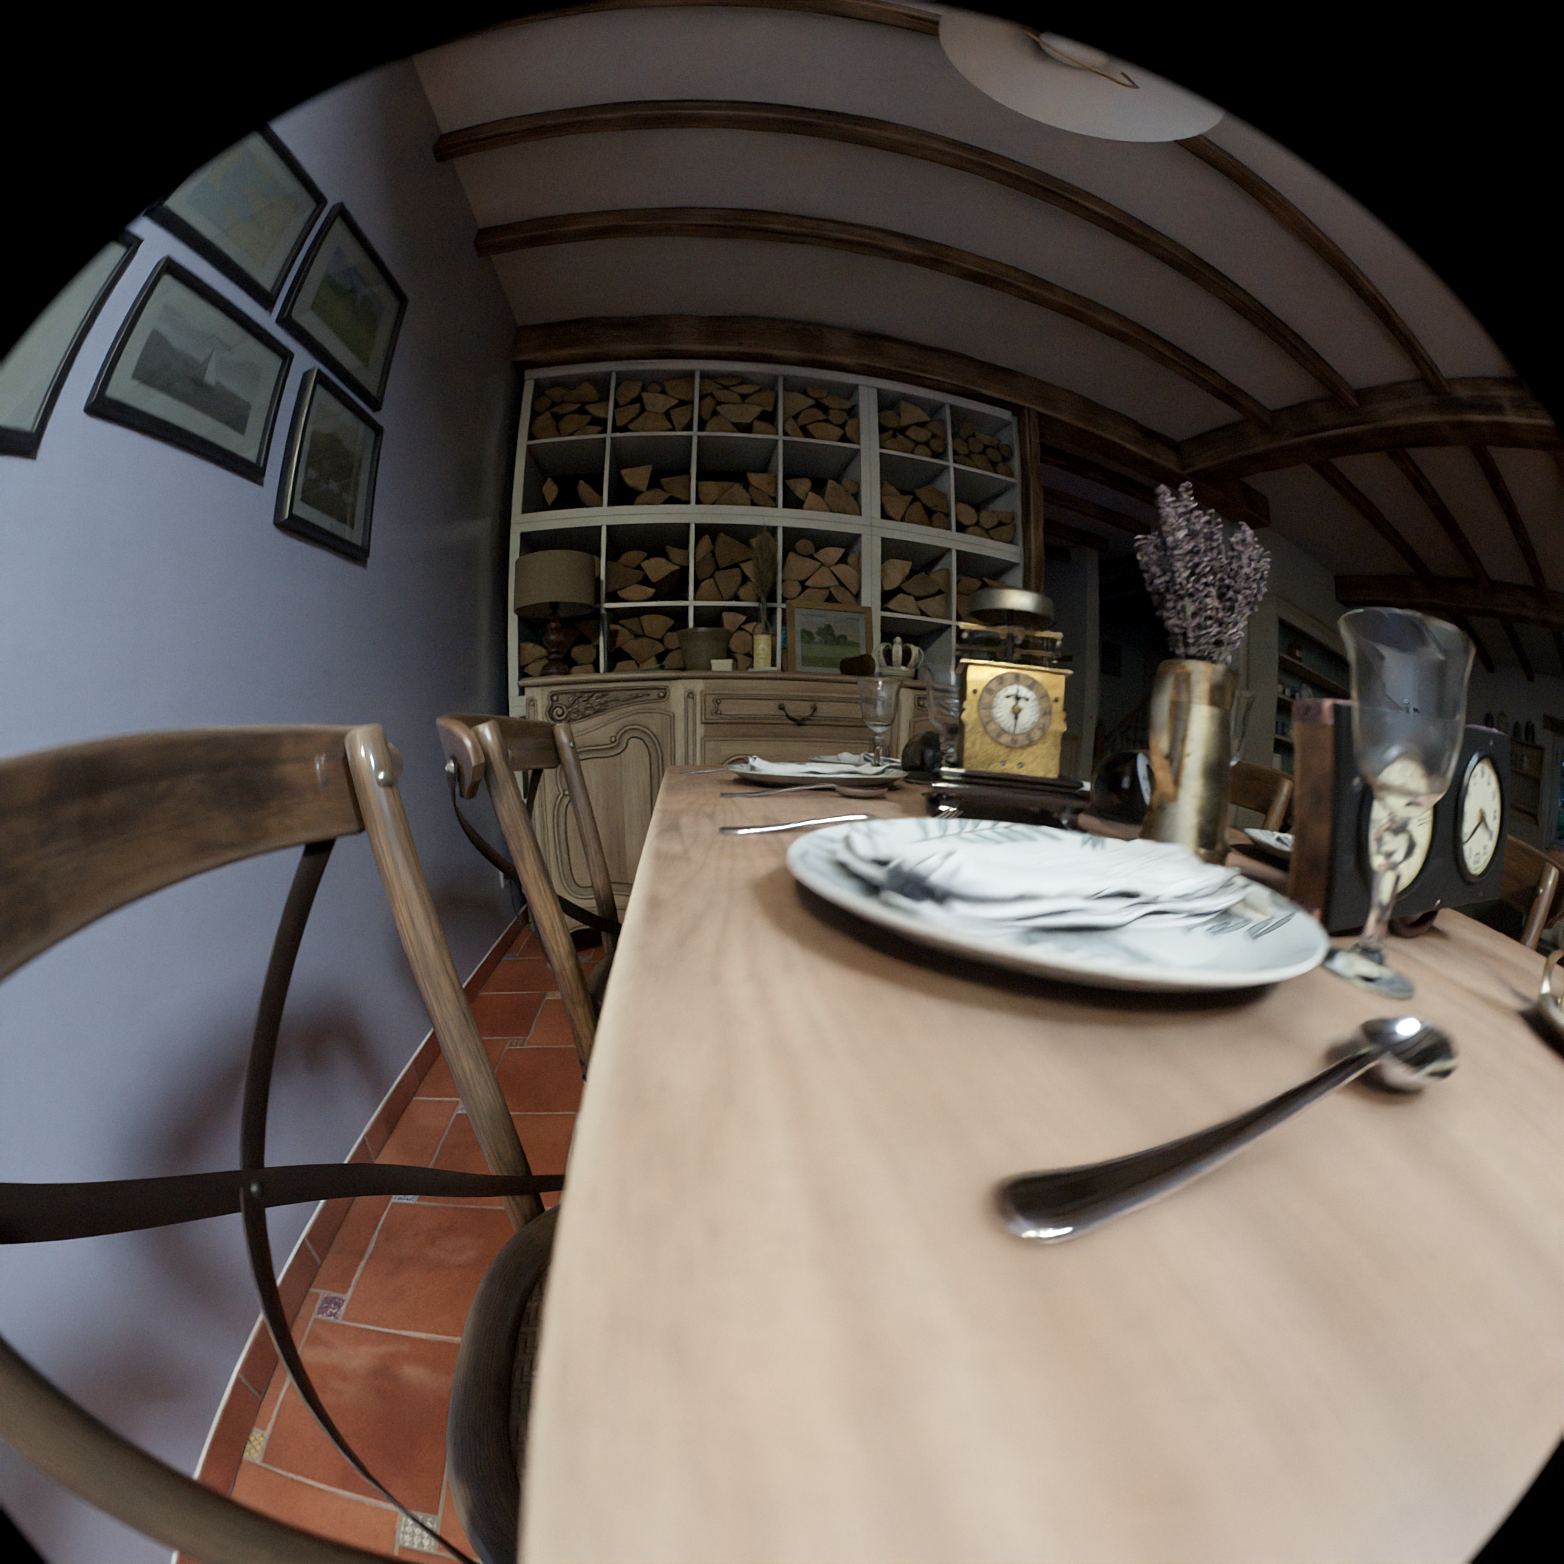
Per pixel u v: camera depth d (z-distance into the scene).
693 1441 0.055
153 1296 0.352
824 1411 0.060
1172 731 0.380
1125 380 1.468
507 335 1.318
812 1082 0.136
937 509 2.029
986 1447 0.052
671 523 1.938
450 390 1.075
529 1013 1.760
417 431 0.986
